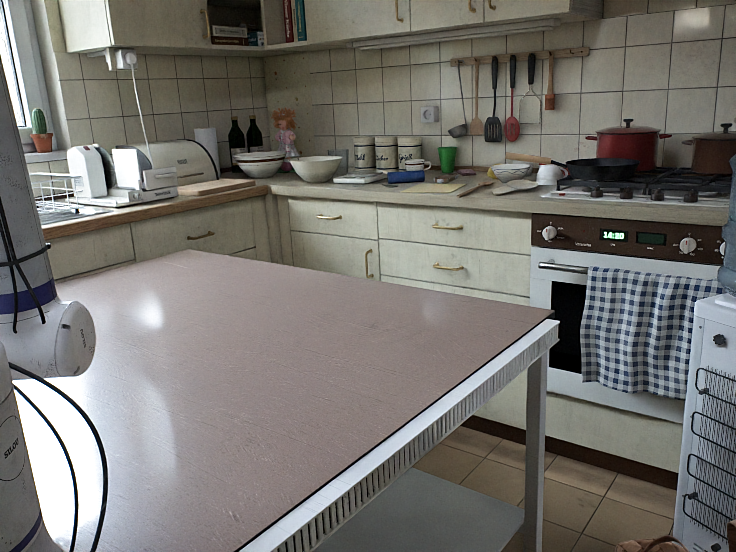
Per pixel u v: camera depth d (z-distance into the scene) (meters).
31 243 0.767
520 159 2.005
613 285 1.765
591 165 2.067
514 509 1.554
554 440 2.174
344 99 2.989
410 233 2.240
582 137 2.369
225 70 3.062
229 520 0.743
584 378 1.888
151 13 2.355
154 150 2.561
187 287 1.704
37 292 0.782
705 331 1.410
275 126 3.009
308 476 0.822
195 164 2.647
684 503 1.518
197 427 0.961
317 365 1.162
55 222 1.949
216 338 1.322
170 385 1.111
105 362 1.227
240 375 1.137
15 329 0.771
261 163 2.720
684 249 1.659
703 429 1.457
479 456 2.200
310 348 1.243
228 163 3.149
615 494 1.956
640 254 1.761
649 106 2.205
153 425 0.974
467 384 1.063
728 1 1.993
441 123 2.711
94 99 2.554
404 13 2.327
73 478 0.562
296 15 2.665
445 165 2.637
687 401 1.483
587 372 1.881
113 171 2.314
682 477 1.531
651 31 2.143
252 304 1.532
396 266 2.314
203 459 0.874
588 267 1.807
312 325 1.369
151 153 2.534
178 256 2.060
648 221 1.727
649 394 1.845
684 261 1.738
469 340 1.242
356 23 2.463
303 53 3.079
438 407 0.990
